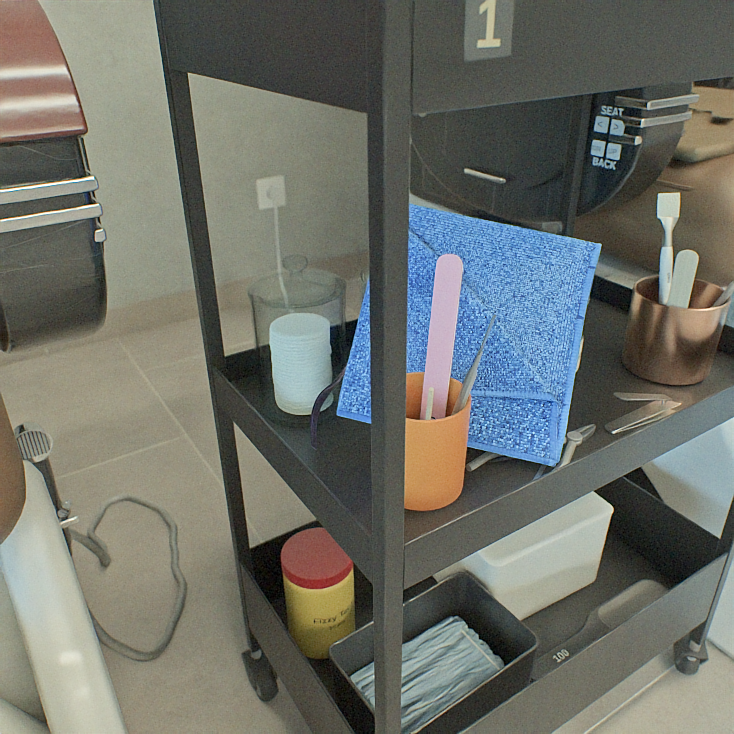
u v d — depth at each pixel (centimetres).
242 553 78.4
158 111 167.1
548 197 92.5
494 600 74.6
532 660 69.9
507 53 32.9
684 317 63.6
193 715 87.1
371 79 30.6
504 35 32.4
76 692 50.8
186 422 146.9
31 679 62.9
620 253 98.0
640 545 91.9
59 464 134.3
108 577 108.0
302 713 73.2
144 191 173.0
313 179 197.8
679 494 97.9
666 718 85.9
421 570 46.6
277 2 36.1
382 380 37.4
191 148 56.6
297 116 187.3
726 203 82.7
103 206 169.0
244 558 78.9
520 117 90.8
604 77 37.2
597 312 83.1
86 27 151.7
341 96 33.3
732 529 77.5
